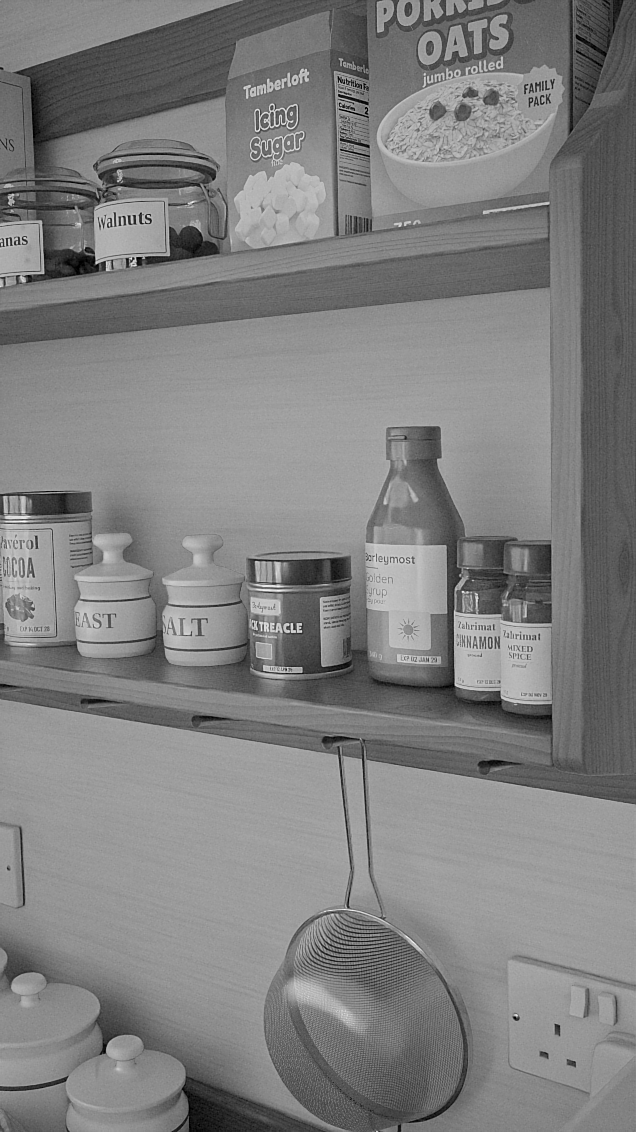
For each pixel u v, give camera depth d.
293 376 1.032
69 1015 1.130
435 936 0.997
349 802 1.038
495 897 0.959
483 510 0.934
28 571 1.055
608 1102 0.654
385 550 0.849
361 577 1.009
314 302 0.938
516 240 0.687
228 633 0.951
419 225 0.725
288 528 1.051
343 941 1.056
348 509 1.011
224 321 1.063
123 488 1.167
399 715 0.766
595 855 0.904
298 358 1.027
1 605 1.141
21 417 1.248
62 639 1.064
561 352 0.673
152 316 1.010
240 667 0.940
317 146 0.846
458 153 0.768
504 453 0.919
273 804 1.090
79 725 1.237
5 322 1.030
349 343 0.995
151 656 1.000
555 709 0.694
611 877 0.898
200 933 1.160
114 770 1.211
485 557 0.774
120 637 0.993
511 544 0.740
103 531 1.190
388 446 0.848
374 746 0.992
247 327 1.057
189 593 0.947
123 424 1.159
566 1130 0.632
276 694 0.834
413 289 0.873
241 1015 1.137
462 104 0.763
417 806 0.996
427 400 0.955
